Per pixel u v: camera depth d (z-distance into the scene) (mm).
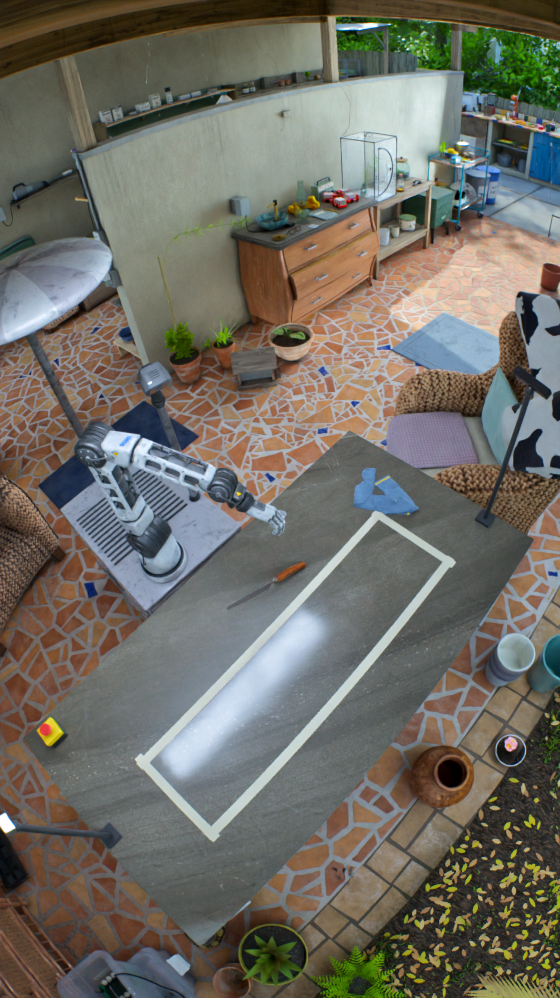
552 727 2003
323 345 3735
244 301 3839
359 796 1930
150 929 1603
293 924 1613
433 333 3742
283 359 3665
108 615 2530
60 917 1610
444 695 2162
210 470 1446
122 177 2445
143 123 4153
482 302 4011
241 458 3103
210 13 796
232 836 1233
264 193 3319
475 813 1829
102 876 1744
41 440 3389
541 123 5733
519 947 1437
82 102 1968
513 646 2111
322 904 1660
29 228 4005
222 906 1109
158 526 1769
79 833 1055
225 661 1557
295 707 1454
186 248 3120
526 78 6410
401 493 1890
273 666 1537
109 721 1452
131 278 2933
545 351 2023
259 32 4254
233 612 1658
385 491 1896
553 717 2025
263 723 1431
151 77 3848
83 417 3487
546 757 1912
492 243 4756
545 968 1352
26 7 80
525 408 1332
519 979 1345
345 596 1662
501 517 2262
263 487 2954
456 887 1645
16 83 2945
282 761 1358
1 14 76
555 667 2124
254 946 1447
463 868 1688
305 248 3335
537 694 2106
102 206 2471
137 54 3554
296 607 1652
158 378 1536
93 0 91
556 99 7282
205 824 1256
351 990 1348
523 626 2315
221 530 2038
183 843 1223
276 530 1513
